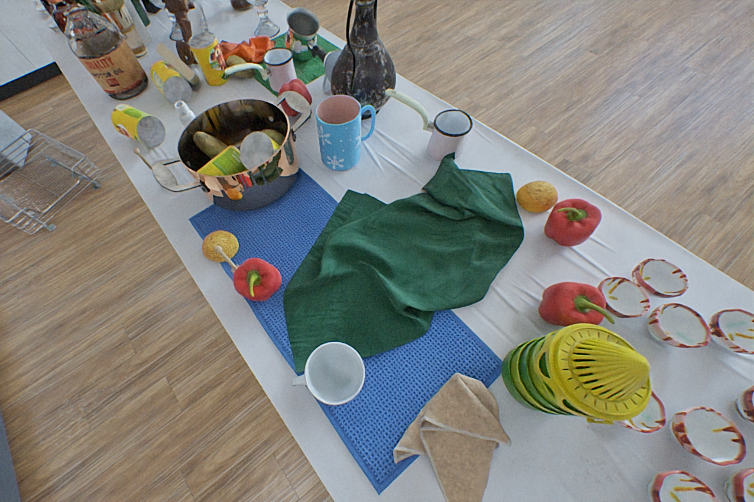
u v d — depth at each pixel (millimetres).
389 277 549
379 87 648
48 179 1732
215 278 583
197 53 774
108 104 857
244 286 498
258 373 498
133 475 1117
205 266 596
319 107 602
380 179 657
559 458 416
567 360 344
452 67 2000
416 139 700
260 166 544
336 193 650
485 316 509
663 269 495
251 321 539
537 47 2018
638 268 484
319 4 2498
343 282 552
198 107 817
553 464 413
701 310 485
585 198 592
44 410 1246
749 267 1265
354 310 528
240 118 680
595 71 1869
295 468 1085
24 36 2072
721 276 505
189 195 681
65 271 1541
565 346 351
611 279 482
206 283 579
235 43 902
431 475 419
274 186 602
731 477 372
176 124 794
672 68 1824
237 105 652
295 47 818
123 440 1172
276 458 1104
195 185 563
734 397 430
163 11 1071
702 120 1630
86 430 1199
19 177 1878
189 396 1224
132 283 1477
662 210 1414
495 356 477
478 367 472
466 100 1850
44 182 1722
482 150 669
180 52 851
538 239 561
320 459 438
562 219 508
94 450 1165
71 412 1234
